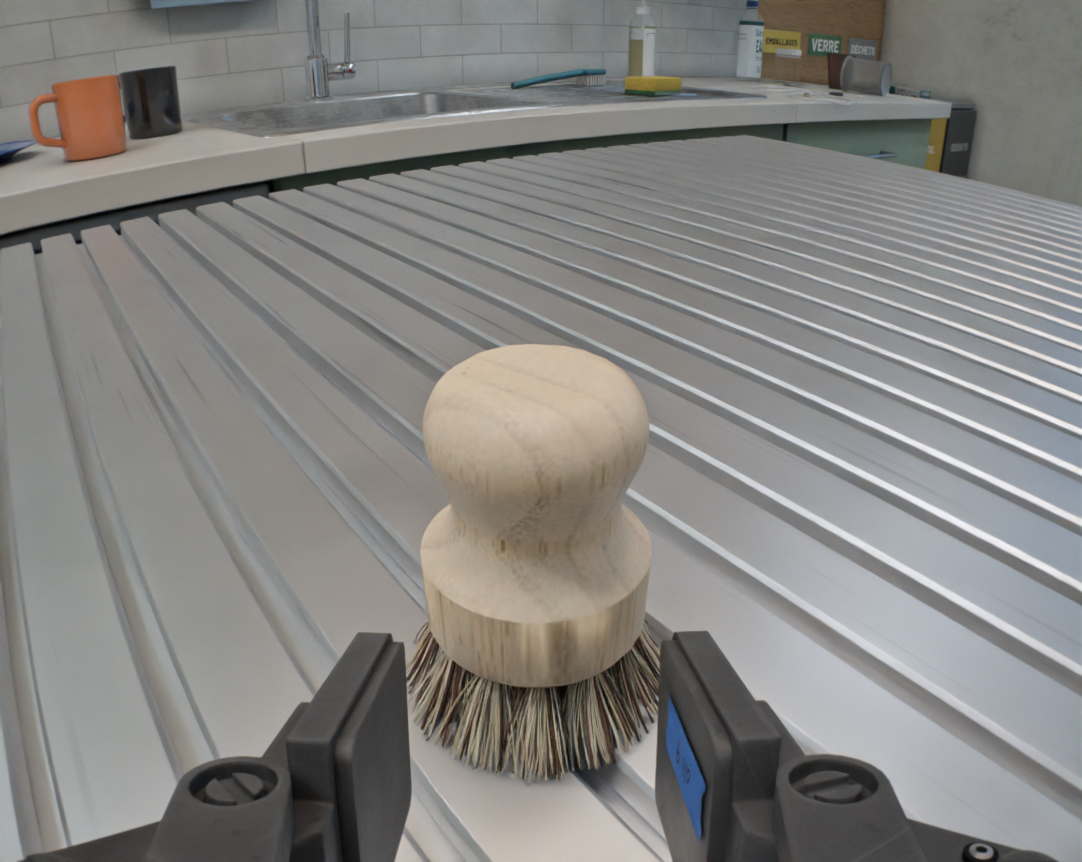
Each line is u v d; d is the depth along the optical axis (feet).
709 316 1.273
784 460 0.850
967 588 0.639
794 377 1.048
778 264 1.544
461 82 5.011
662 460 0.856
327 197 2.213
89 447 0.965
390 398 1.001
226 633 0.609
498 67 5.133
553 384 0.438
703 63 6.292
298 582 0.671
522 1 5.024
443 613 0.475
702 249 1.637
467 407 0.420
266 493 0.801
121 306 1.373
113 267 1.621
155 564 0.688
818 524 0.748
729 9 6.228
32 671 0.558
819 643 0.630
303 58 4.300
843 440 0.888
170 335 1.224
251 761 0.247
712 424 0.929
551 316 1.266
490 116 3.059
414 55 4.725
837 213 2.014
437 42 4.782
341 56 4.437
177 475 0.832
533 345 0.490
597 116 3.289
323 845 0.234
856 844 0.191
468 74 5.017
